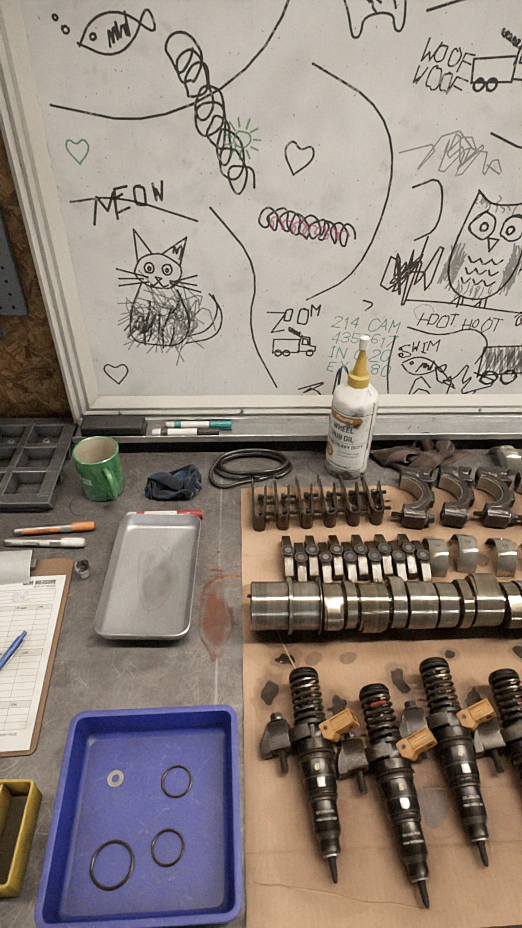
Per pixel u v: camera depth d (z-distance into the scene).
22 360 1.114
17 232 0.949
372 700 0.711
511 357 1.096
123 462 1.118
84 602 0.865
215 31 0.739
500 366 1.109
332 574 0.904
